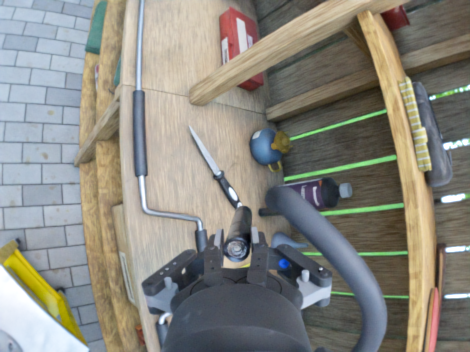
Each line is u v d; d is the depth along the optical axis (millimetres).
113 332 982
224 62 707
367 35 313
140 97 490
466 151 461
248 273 153
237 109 733
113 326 991
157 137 535
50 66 1046
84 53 1188
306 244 687
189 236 550
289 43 399
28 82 957
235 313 95
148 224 488
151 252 480
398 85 315
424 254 275
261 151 709
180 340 87
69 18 1123
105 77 815
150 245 482
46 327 429
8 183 854
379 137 628
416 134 304
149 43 551
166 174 537
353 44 666
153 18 567
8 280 395
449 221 491
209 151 633
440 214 509
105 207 758
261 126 799
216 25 733
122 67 500
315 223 52
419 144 304
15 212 860
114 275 733
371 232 644
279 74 872
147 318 442
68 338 459
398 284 577
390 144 606
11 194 858
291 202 54
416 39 530
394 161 600
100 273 1013
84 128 1072
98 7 1131
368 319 50
